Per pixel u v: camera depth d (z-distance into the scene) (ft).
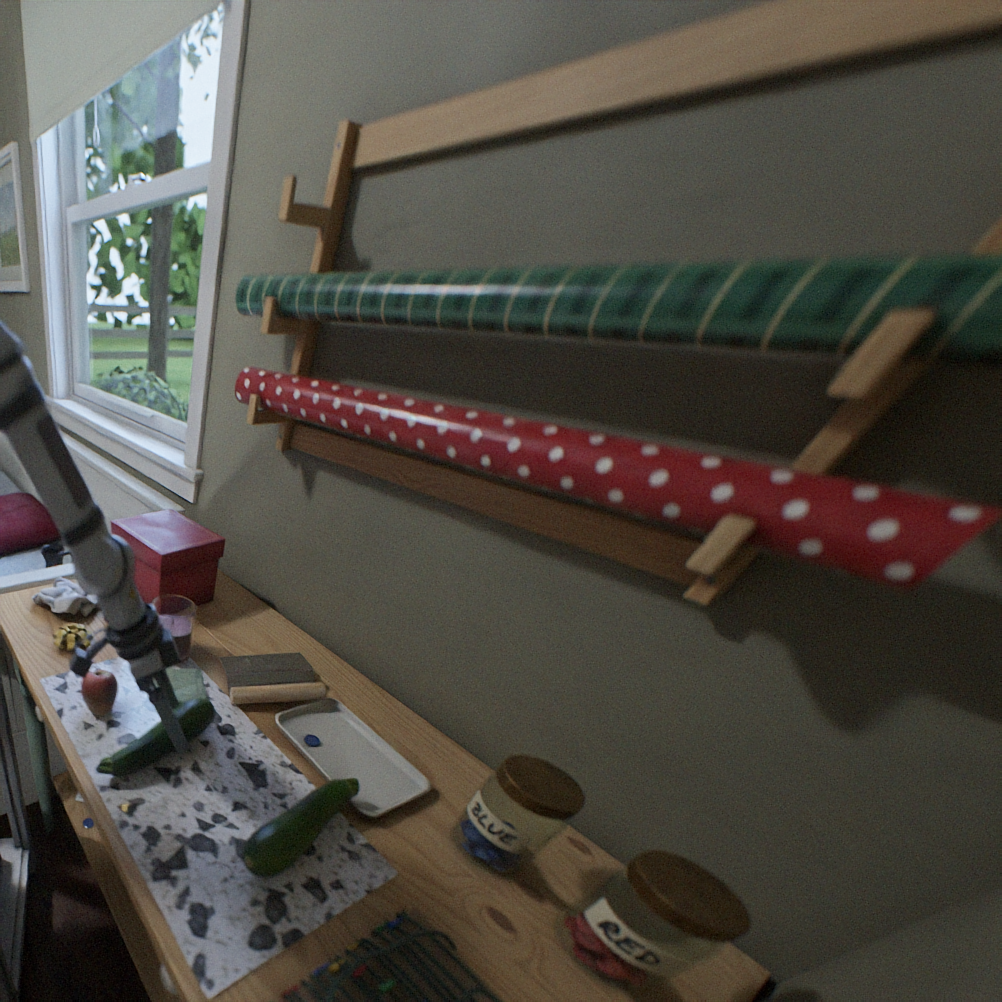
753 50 1.125
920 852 1.223
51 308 5.334
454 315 1.594
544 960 1.505
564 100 1.417
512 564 1.888
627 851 1.788
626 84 1.306
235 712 2.365
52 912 4.123
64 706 2.353
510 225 1.632
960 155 0.973
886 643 1.191
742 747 1.456
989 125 0.943
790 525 1.093
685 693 1.538
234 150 2.576
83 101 3.576
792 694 1.344
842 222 1.103
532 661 1.912
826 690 1.290
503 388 1.767
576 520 1.641
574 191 1.475
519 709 2.001
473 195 1.701
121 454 4.627
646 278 1.201
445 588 2.152
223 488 3.403
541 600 1.830
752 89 1.162
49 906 4.162
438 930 1.426
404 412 1.825
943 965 1.051
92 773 2.027
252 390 2.492
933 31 0.947
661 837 1.687
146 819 1.857
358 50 1.914
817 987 1.335
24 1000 3.600
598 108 1.362
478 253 1.731
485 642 2.056
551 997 1.424
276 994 1.404
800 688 1.329
